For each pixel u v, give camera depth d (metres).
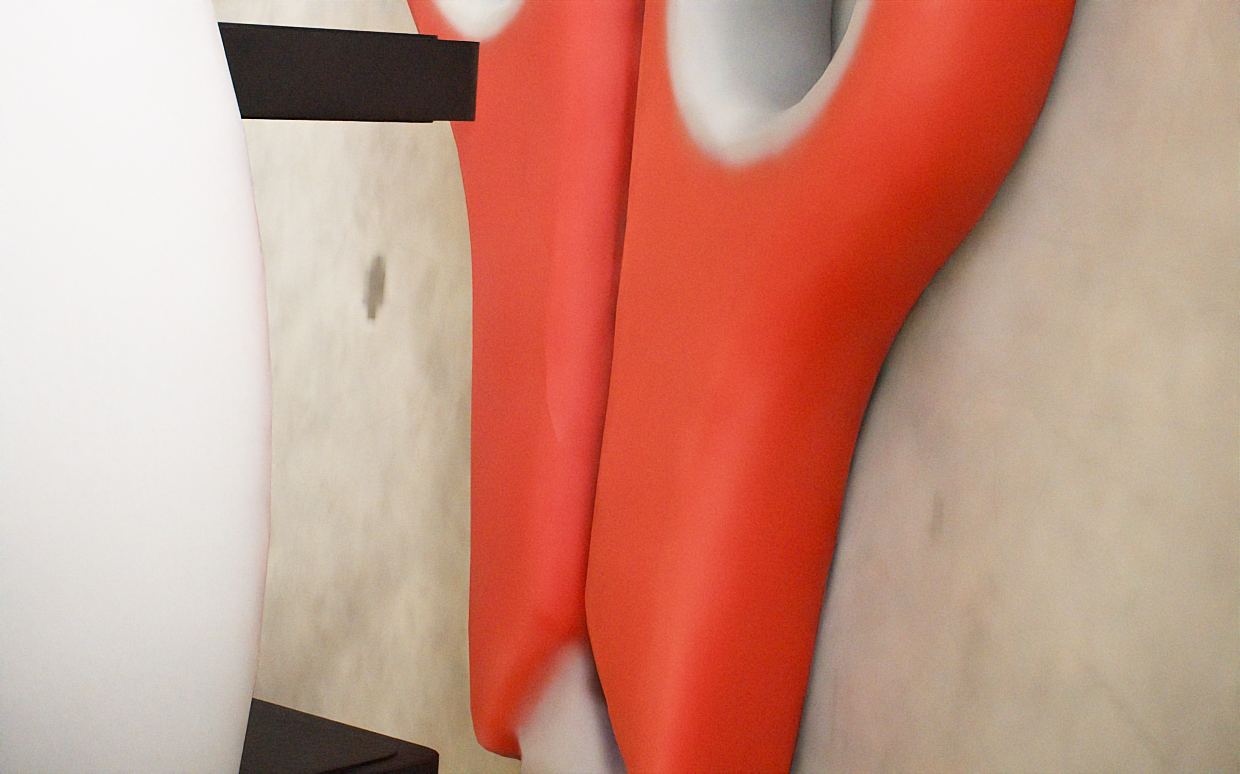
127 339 0.101
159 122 0.104
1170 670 0.132
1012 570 0.143
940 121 0.137
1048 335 0.142
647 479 0.153
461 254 0.201
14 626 0.096
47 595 0.097
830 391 0.149
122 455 0.100
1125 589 0.135
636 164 0.157
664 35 0.155
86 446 0.099
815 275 0.144
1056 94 0.143
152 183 0.103
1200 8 0.134
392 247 0.212
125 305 0.101
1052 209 0.142
